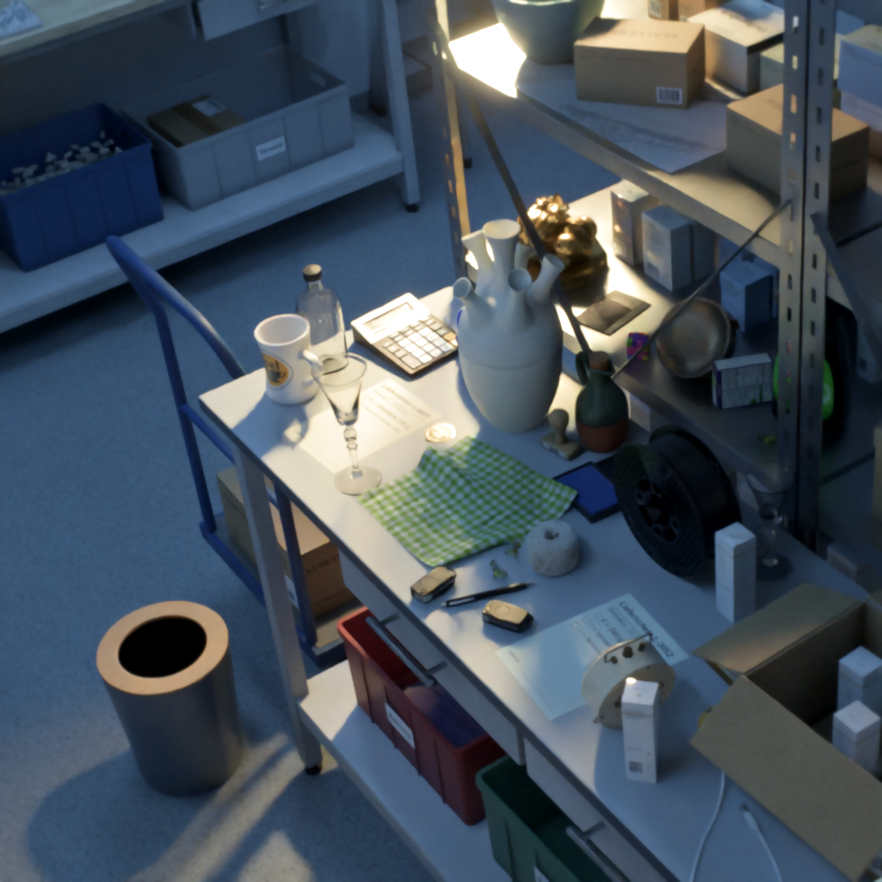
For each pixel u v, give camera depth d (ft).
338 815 10.797
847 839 6.073
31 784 11.274
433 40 9.120
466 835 9.681
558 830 9.622
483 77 8.875
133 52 16.849
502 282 8.412
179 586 12.694
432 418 9.015
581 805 7.326
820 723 7.050
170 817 10.926
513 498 8.417
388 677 9.807
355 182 16.214
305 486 8.670
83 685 11.964
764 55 8.187
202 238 15.576
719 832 6.676
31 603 12.713
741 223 7.466
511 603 7.828
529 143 17.630
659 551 7.864
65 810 11.064
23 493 13.794
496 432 8.864
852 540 7.701
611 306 9.298
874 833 6.028
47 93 16.555
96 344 15.444
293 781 11.061
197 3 14.471
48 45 13.924
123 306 15.914
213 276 16.176
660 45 8.254
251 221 15.776
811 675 6.862
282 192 15.981
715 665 7.331
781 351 7.564
